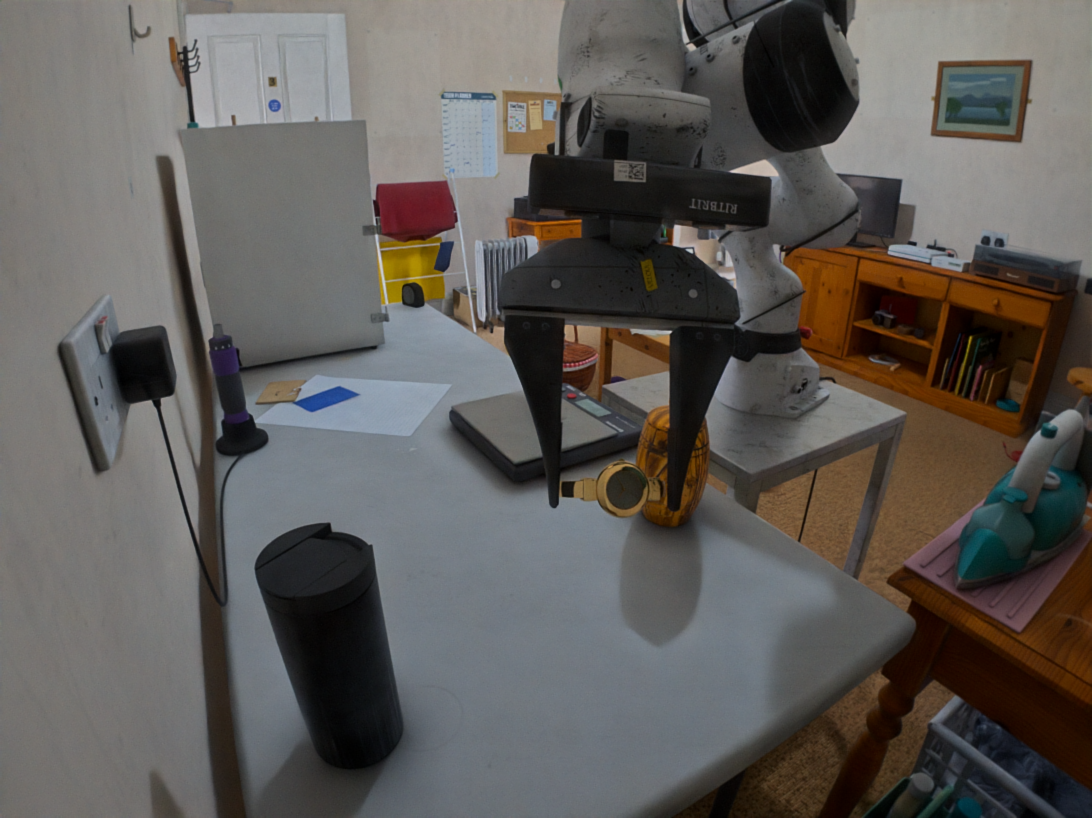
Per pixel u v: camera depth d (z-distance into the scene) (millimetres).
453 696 442
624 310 340
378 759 383
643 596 549
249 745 390
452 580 574
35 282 266
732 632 501
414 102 3707
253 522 661
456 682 456
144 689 302
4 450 199
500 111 4009
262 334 1142
